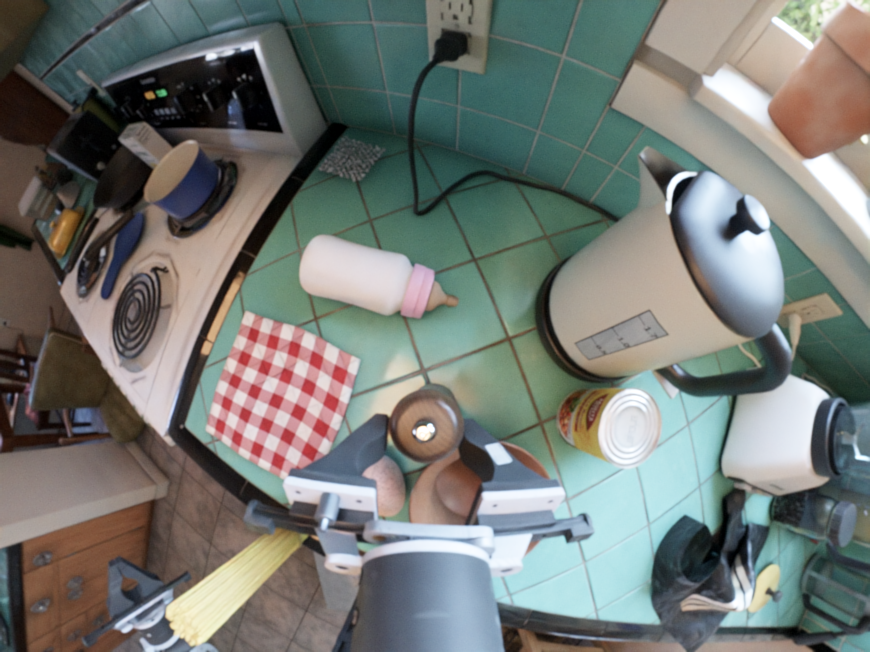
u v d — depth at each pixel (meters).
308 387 0.329
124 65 0.285
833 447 0.124
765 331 0.103
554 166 0.331
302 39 0.243
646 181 0.139
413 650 0.052
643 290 0.157
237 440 0.316
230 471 0.319
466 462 0.170
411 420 0.163
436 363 0.334
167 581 1.055
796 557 0.209
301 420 0.323
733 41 0.082
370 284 0.283
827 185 0.095
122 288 0.396
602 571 0.269
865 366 0.171
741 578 0.193
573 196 0.359
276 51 0.238
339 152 0.381
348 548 0.100
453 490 0.300
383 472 0.267
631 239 0.162
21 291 0.968
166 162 0.345
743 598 0.167
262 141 0.393
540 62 0.199
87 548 0.622
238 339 0.343
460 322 0.341
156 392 0.351
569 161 0.309
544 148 0.310
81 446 0.854
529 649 0.568
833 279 0.149
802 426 0.166
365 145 0.384
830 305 0.172
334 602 0.651
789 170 0.115
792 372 0.288
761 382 0.133
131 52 0.251
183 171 0.388
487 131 0.326
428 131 0.369
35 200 0.875
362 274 0.281
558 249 0.352
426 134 0.376
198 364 0.347
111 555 0.757
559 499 0.116
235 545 1.117
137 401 0.350
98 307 0.396
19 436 0.660
